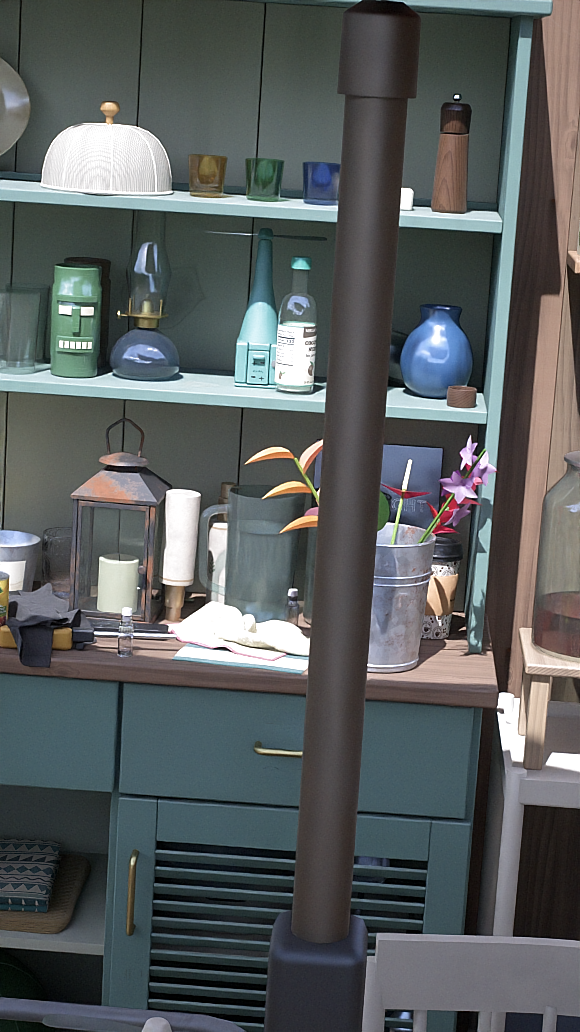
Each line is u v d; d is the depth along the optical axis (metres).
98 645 3.332
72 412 3.632
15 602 3.357
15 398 3.632
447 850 3.298
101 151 3.301
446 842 3.295
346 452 1.355
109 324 3.598
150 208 3.303
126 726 3.282
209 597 3.581
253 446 3.629
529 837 3.766
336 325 1.346
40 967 3.843
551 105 3.504
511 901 3.281
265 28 3.486
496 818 3.660
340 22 3.478
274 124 3.517
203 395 3.359
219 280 3.574
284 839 3.307
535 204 3.538
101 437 3.639
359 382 1.346
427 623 3.475
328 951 1.418
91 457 3.647
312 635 1.392
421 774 3.275
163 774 3.295
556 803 3.244
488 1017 2.276
